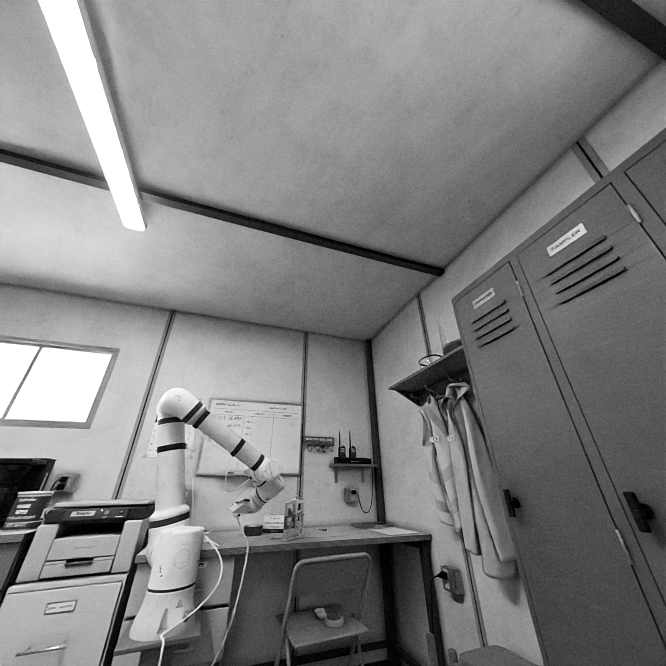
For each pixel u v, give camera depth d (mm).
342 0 912
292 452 2277
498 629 1298
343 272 2050
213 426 1353
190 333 2442
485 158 1346
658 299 628
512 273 981
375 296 2313
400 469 2169
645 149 693
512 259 991
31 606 1169
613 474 656
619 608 618
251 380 2437
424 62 1043
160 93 1120
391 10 931
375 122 1209
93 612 1213
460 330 1175
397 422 2300
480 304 1092
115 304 2343
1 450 1750
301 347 2740
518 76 1082
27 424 1837
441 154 1327
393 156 1333
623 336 674
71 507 1408
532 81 1096
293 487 2182
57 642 1151
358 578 1522
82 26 906
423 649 1701
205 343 2447
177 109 1166
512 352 936
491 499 1314
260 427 2280
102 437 1933
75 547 1309
